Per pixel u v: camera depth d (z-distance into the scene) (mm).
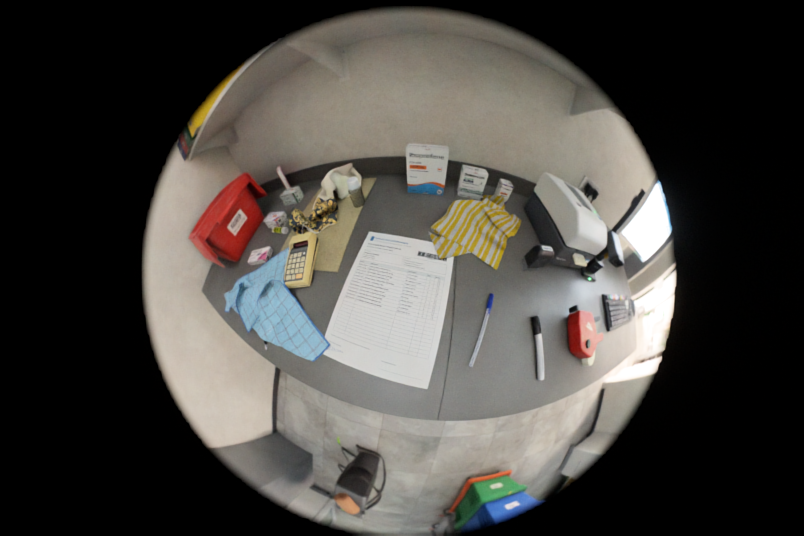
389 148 435
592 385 559
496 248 336
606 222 331
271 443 367
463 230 365
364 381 225
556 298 274
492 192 458
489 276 311
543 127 211
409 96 256
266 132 287
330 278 320
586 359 163
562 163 279
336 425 734
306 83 158
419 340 258
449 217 359
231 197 253
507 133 292
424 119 325
